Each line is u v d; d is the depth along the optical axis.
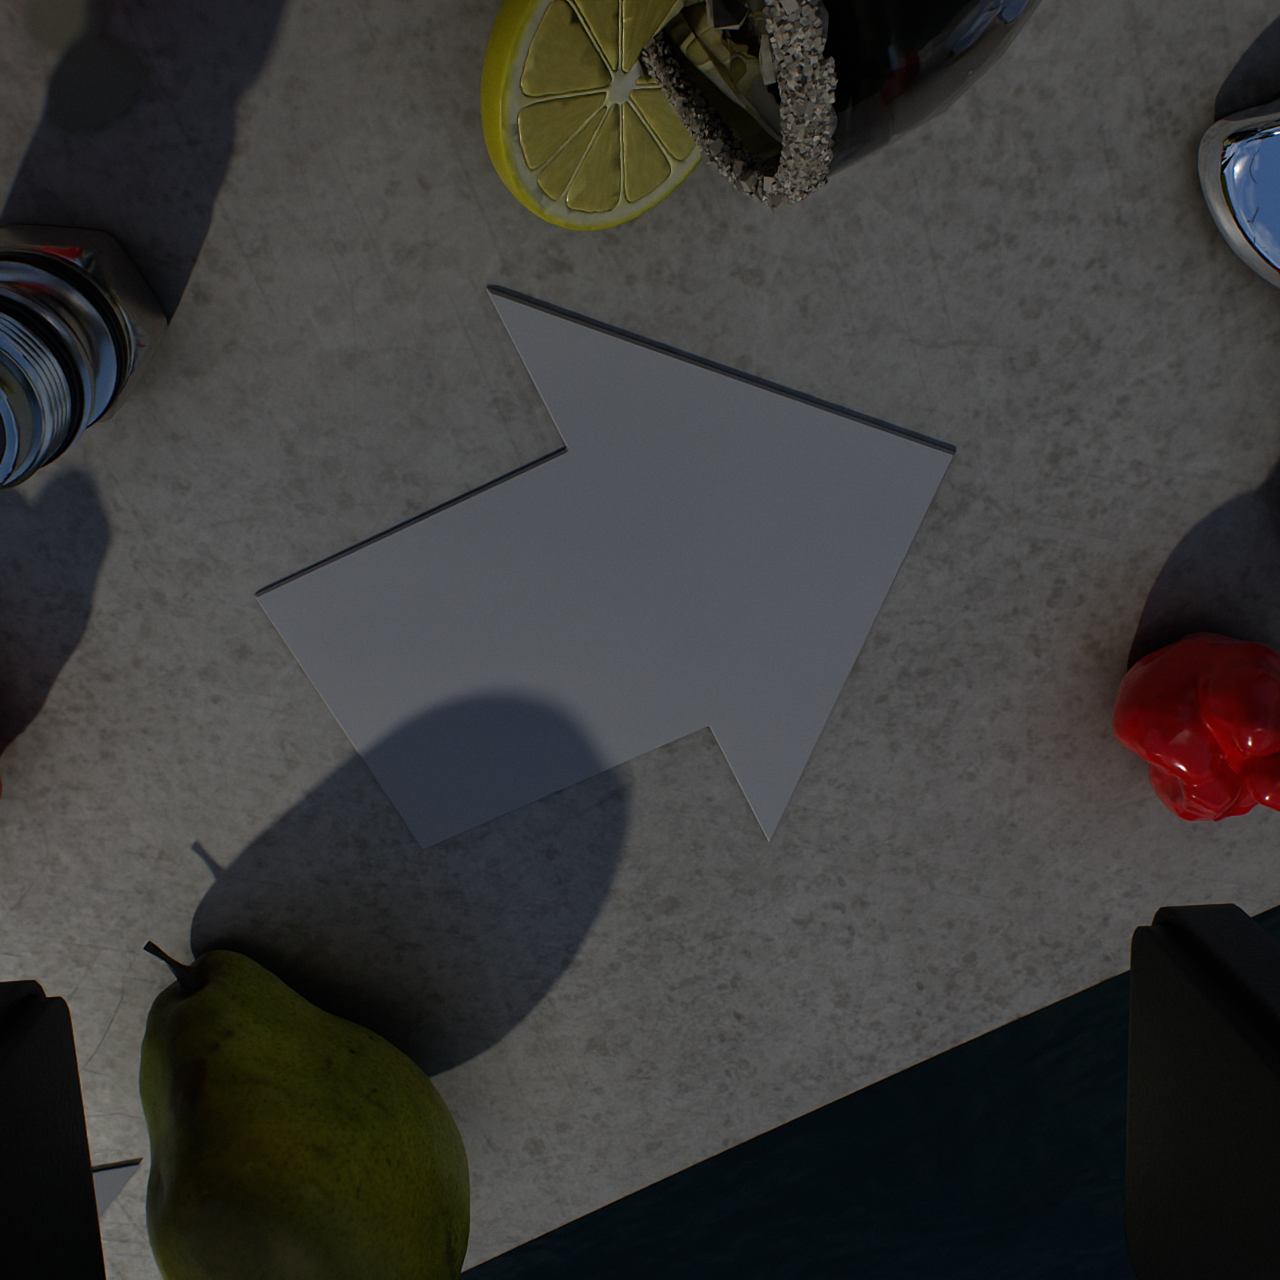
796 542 0.287
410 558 0.283
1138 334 0.273
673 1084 0.351
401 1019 0.337
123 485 0.274
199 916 0.320
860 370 0.273
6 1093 0.097
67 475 0.272
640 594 0.290
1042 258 0.265
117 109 0.243
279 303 0.260
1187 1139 0.103
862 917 0.332
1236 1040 0.093
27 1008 0.104
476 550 0.283
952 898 0.331
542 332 0.264
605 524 0.282
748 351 0.270
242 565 0.283
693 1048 0.347
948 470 0.283
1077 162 0.258
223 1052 0.294
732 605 0.292
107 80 0.241
